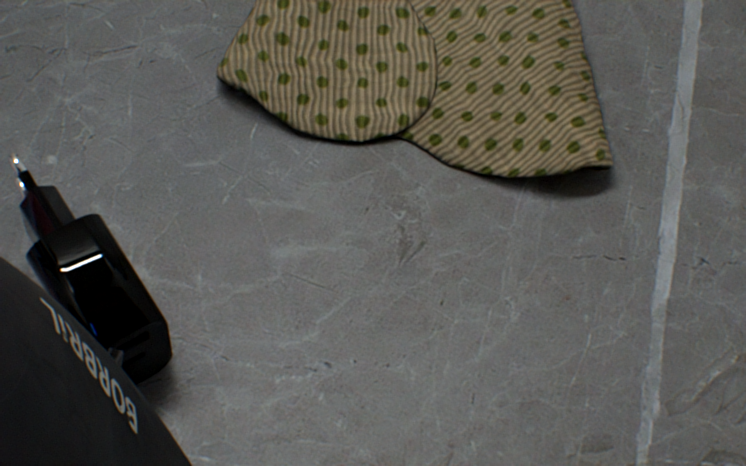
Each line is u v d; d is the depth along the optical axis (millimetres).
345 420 669
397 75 716
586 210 704
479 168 705
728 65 730
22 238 692
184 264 690
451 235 698
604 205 705
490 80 712
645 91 725
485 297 689
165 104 716
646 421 672
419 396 673
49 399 402
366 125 709
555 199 705
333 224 698
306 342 680
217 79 720
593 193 707
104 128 711
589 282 693
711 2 741
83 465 411
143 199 700
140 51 724
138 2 733
